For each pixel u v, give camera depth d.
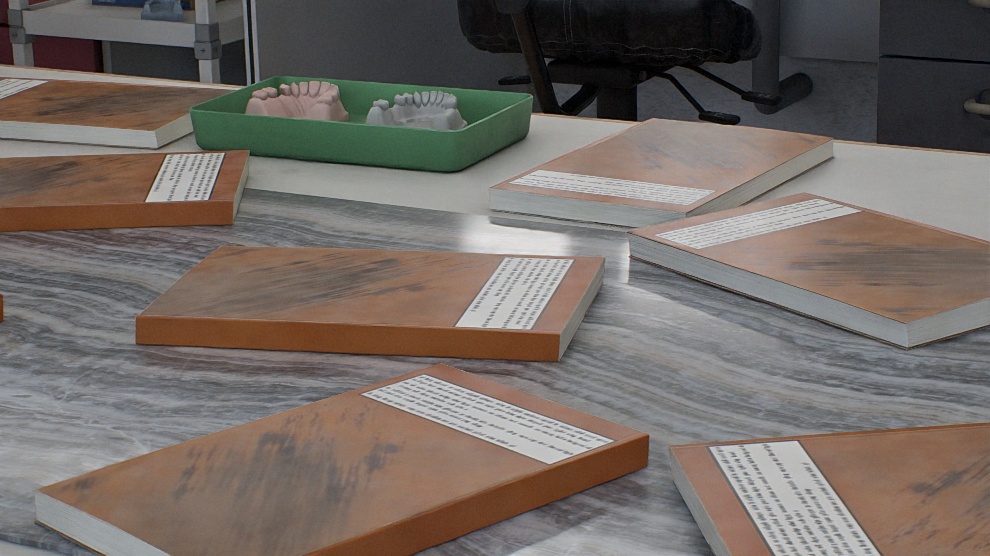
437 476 0.906
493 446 0.937
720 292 1.191
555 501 0.917
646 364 1.080
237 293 1.159
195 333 1.121
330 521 0.864
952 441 0.930
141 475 0.916
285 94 1.584
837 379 1.053
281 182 1.459
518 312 1.116
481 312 1.117
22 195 1.370
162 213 1.345
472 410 0.980
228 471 0.917
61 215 1.343
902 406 1.015
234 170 1.419
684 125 1.522
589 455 0.925
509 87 4.297
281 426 0.967
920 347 1.095
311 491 0.894
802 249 1.212
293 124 1.505
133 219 1.346
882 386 1.042
